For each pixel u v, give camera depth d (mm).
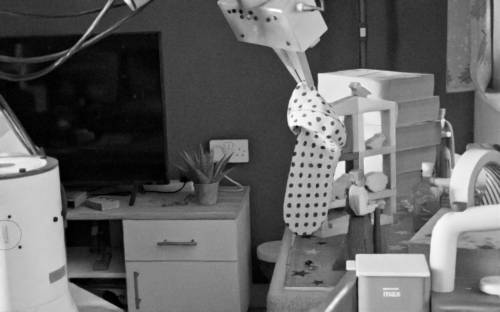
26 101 3094
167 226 2927
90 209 2999
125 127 3070
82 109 3076
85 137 3095
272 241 3262
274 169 3273
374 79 1402
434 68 3130
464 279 917
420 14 3099
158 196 3158
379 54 3143
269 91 3217
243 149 3236
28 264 857
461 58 2681
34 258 860
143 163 3089
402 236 1204
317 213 1190
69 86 3065
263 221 3318
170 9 3200
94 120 3079
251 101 3232
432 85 1440
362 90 1209
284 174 3272
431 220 1128
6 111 936
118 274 3014
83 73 3050
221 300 2957
